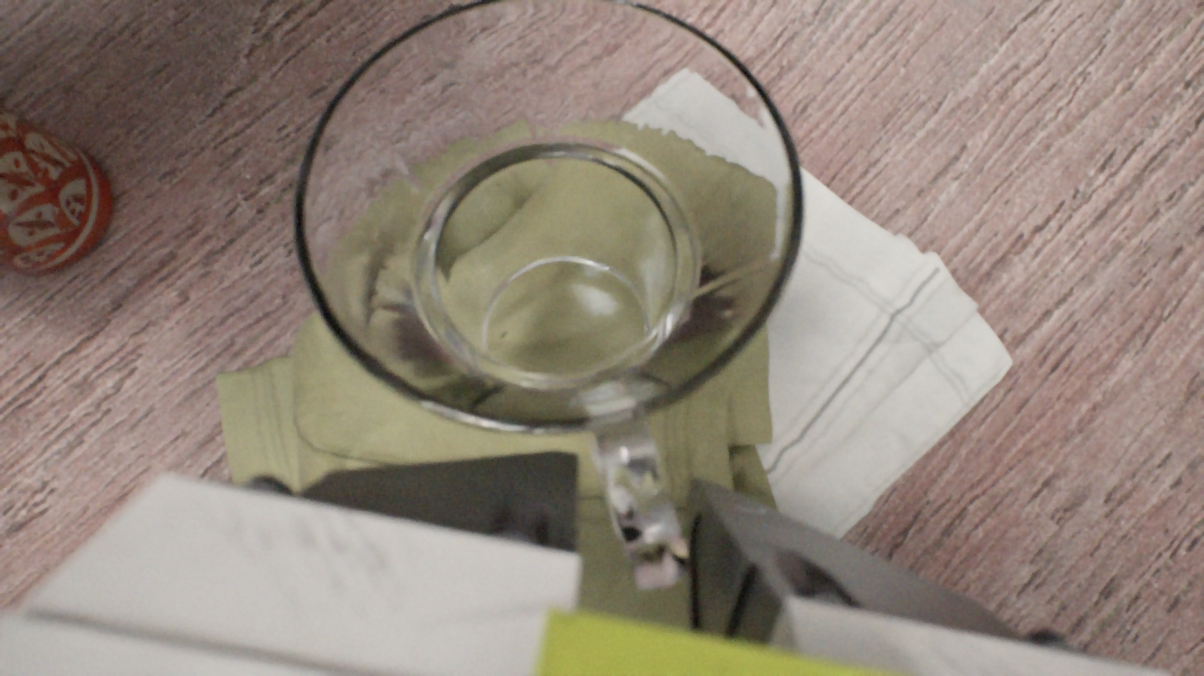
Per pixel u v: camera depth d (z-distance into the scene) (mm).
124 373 285
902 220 292
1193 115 296
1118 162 294
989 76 295
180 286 287
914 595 97
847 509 283
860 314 276
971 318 286
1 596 280
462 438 235
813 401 272
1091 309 291
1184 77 296
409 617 66
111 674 54
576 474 126
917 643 78
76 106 290
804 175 289
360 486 92
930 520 286
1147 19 297
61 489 283
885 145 294
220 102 291
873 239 282
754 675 54
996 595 285
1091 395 290
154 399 285
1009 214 293
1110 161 294
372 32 293
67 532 282
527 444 241
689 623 122
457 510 91
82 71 291
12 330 286
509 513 99
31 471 283
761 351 275
